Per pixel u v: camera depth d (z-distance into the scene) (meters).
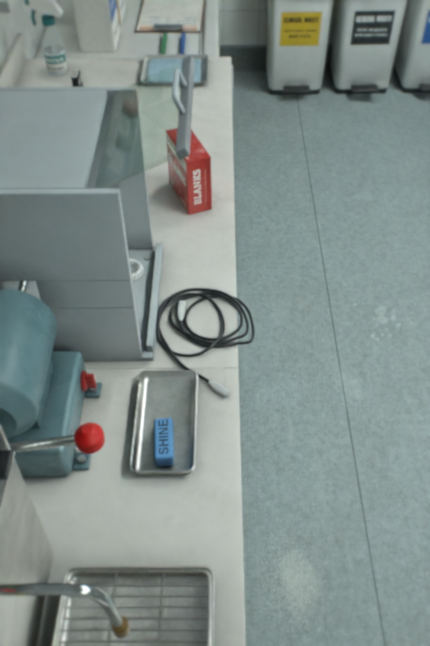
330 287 2.622
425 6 3.317
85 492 1.016
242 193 3.055
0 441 0.704
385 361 2.360
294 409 2.223
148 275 1.330
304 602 1.791
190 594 0.906
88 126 1.052
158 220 1.470
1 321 0.942
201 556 0.945
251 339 1.247
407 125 3.436
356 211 2.952
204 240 1.421
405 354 2.381
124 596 0.879
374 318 2.504
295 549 1.891
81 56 2.129
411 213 2.937
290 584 1.824
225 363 1.187
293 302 2.568
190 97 0.998
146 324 1.238
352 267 2.701
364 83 3.612
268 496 2.005
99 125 1.063
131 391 1.147
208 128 1.730
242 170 3.181
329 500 1.994
